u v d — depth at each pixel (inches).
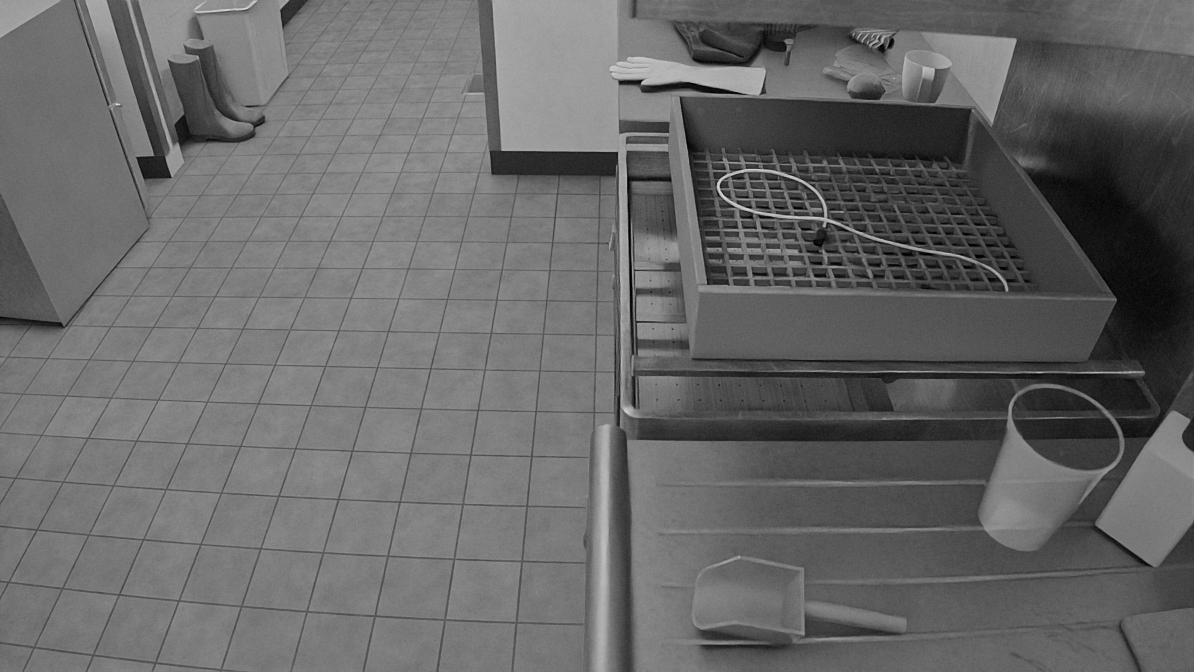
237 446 79.73
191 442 79.96
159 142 116.56
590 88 111.15
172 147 120.35
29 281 88.88
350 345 91.46
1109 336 39.33
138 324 93.99
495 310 96.28
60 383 86.03
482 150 125.69
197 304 96.94
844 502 32.58
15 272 88.20
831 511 32.25
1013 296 34.67
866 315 35.45
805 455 34.50
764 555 30.70
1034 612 28.41
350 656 63.01
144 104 112.44
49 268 89.78
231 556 69.82
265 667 61.88
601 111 113.36
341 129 131.65
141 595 66.24
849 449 34.74
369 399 85.07
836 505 32.47
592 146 116.93
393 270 102.18
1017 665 26.82
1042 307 34.96
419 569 69.51
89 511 72.81
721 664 27.29
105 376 87.05
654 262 49.27
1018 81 49.58
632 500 32.73
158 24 118.74
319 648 63.42
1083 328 35.71
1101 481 33.07
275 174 120.74
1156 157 35.77
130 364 88.62
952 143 50.86
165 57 121.73
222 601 66.29
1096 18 23.25
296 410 83.69
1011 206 44.14
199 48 124.70
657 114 56.07
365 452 79.54
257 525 72.51
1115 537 30.49
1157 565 29.32
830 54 65.18
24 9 84.79
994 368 36.86
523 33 106.16
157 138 116.11
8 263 87.39
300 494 75.39
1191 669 25.84
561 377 87.83
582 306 96.92
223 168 122.48
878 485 33.20
